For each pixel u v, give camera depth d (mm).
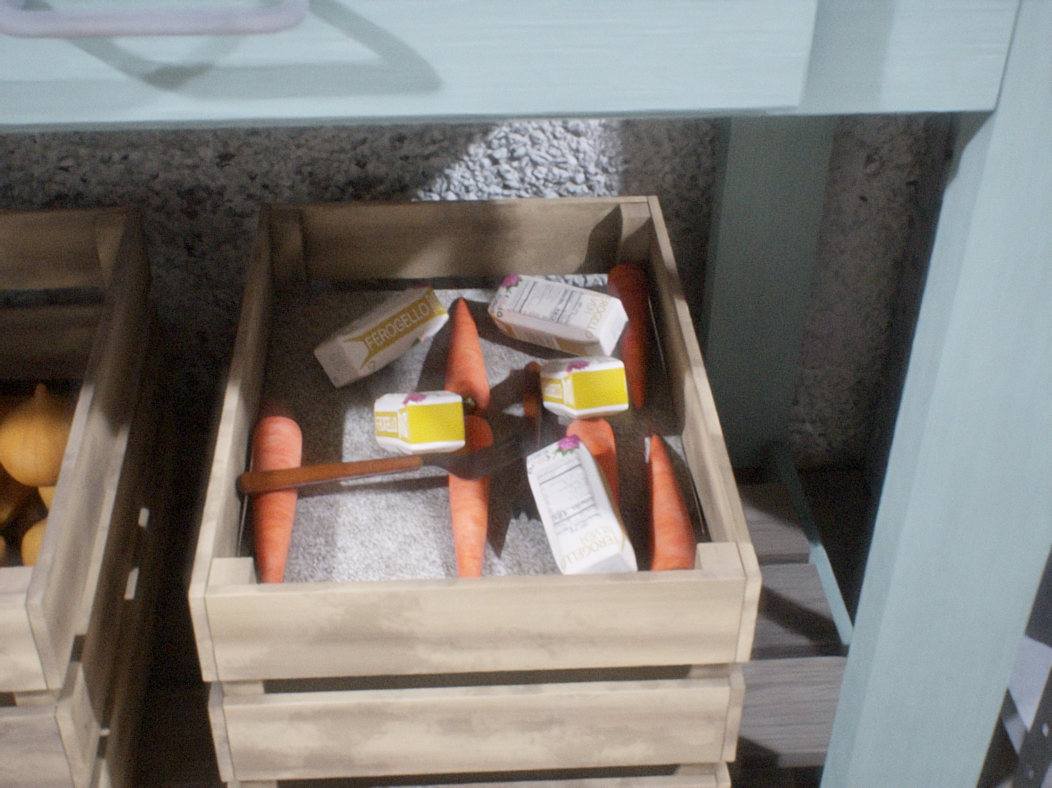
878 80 631
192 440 1361
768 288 1293
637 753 918
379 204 1183
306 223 1187
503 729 897
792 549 1249
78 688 887
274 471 944
